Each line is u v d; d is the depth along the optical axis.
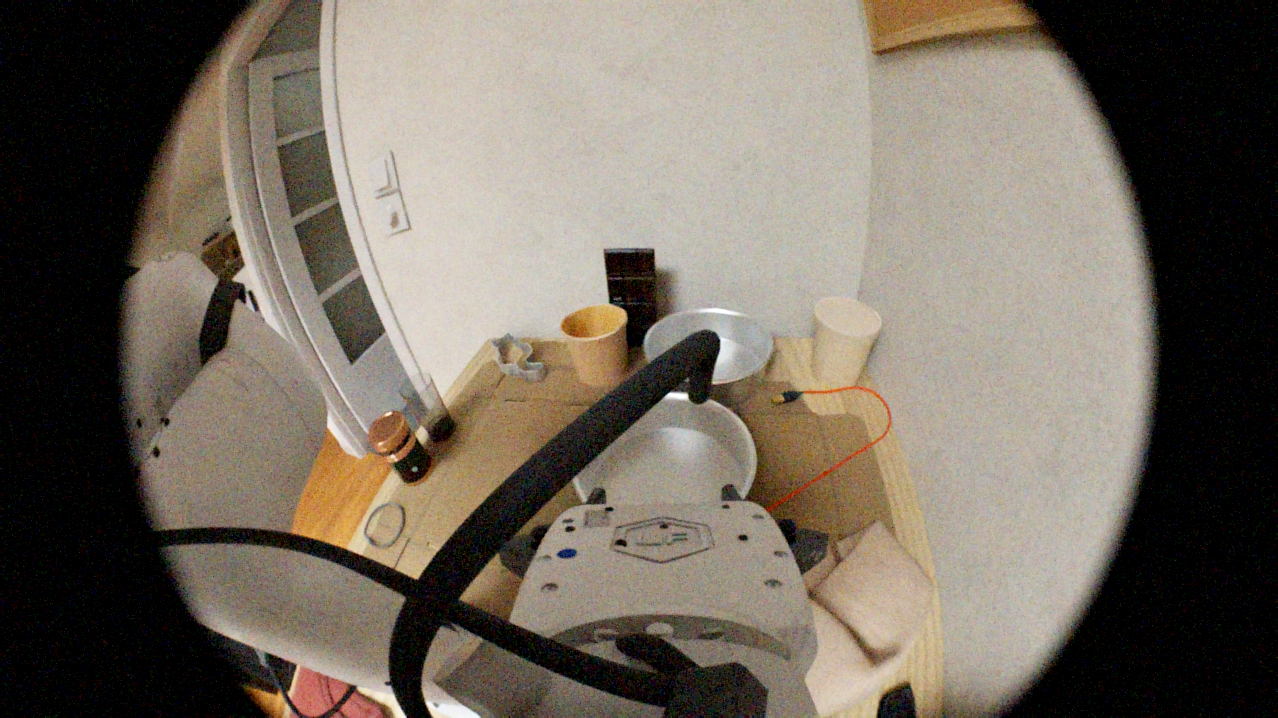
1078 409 0.075
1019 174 0.114
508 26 0.347
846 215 0.451
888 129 0.313
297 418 0.110
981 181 0.167
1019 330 0.148
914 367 0.335
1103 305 0.051
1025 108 0.075
